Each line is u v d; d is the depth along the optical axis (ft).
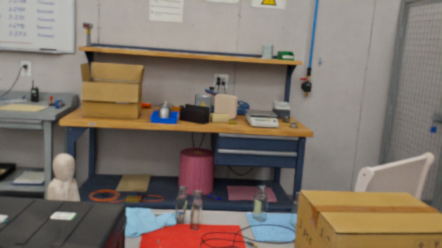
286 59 10.918
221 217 5.280
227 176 12.296
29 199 4.128
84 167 11.886
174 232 4.764
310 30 11.743
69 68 11.371
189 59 11.597
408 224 3.765
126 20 11.274
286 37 11.720
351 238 3.534
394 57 11.984
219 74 11.724
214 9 11.417
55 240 3.351
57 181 4.827
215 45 11.590
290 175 12.457
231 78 11.792
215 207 10.027
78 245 3.298
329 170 12.532
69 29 11.145
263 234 4.864
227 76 11.754
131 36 11.357
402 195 4.533
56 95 11.389
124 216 4.088
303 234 4.290
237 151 9.572
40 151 11.701
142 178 11.484
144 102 11.703
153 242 4.499
